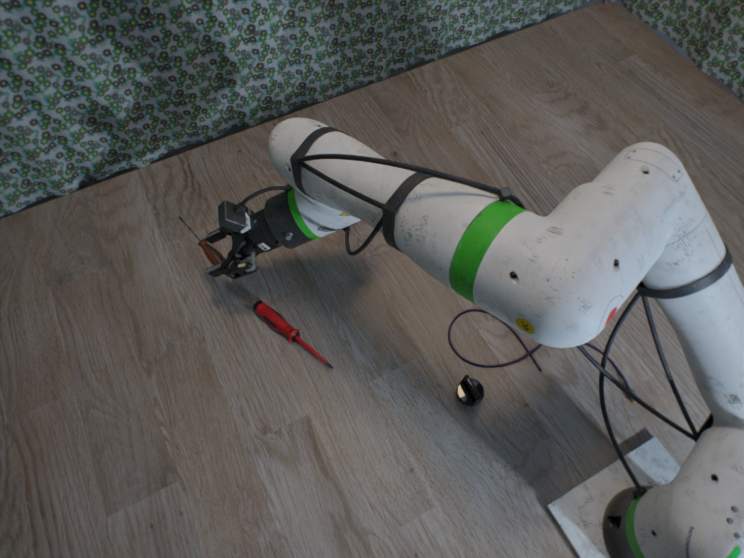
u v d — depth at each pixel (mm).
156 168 1213
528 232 538
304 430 918
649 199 561
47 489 867
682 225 589
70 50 941
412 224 607
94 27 940
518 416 932
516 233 540
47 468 884
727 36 1297
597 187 566
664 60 1412
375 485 873
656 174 576
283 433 915
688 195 587
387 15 1222
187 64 1078
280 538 833
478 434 916
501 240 541
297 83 1267
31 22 887
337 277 1071
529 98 1336
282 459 893
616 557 798
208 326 1015
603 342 1003
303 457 895
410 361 982
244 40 1104
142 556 820
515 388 957
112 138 1130
